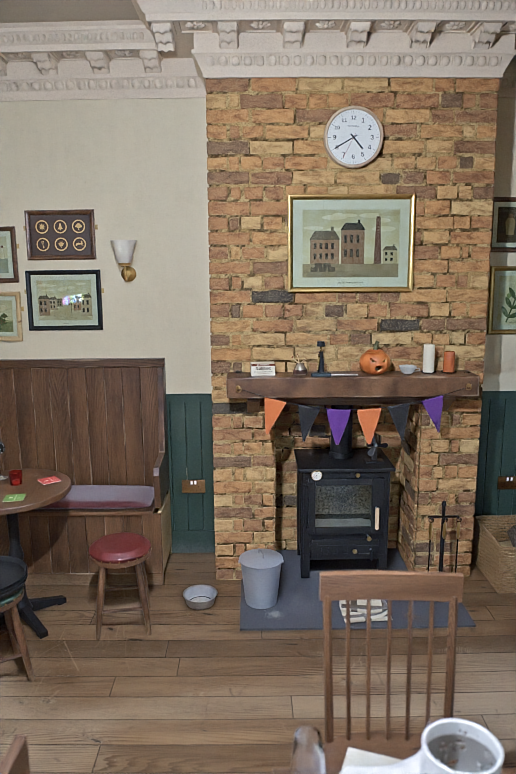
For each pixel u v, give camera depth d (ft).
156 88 11.379
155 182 11.780
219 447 11.483
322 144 10.485
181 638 10.098
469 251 10.856
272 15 9.331
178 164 11.720
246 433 11.435
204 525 13.091
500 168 11.750
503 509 13.054
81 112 11.534
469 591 11.465
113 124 11.577
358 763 5.571
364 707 8.443
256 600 10.859
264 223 10.731
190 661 9.496
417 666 9.310
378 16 9.339
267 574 10.709
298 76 10.236
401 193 10.638
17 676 9.131
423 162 10.544
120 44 10.542
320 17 9.342
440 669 9.228
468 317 11.078
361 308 11.008
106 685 8.939
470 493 11.680
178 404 12.600
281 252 10.818
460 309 11.016
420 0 9.193
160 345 12.369
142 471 12.707
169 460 12.821
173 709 8.440
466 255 10.848
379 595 5.820
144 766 7.443
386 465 11.588
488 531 11.894
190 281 12.134
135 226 11.932
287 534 13.142
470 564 12.514
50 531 11.641
